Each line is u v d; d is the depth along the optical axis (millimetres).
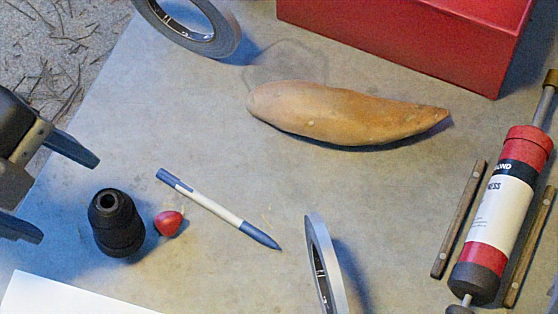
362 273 1033
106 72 1130
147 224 1058
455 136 1092
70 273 1038
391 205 1061
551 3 1155
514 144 1043
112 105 1114
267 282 1031
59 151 892
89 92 1120
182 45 1137
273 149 1089
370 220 1055
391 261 1037
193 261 1041
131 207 974
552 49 1132
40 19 2174
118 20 2169
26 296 986
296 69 1127
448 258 1038
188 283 1032
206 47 1112
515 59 1127
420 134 1093
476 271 985
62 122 2078
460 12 1005
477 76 1083
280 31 1147
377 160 1082
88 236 1054
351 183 1072
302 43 1140
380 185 1071
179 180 1066
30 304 984
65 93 2103
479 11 1148
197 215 1061
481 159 1068
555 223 1050
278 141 1093
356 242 1046
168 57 1136
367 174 1076
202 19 1155
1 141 826
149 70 1130
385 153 1085
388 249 1042
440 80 1119
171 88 1121
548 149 1045
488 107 1105
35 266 1042
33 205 1069
